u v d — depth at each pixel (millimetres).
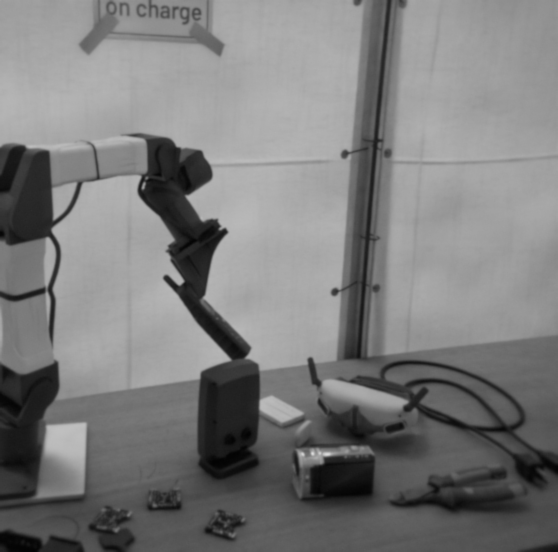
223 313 1465
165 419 1280
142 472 1123
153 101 1316
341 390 1247
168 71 1314
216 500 1061
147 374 1432
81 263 1334
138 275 1379
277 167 1437
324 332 1565
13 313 1058
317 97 1435
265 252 1470
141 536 982
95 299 1359
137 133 1213
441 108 1547
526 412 1373
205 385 1094
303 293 1524
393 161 1532
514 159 1645
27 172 1002
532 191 1682
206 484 1098
